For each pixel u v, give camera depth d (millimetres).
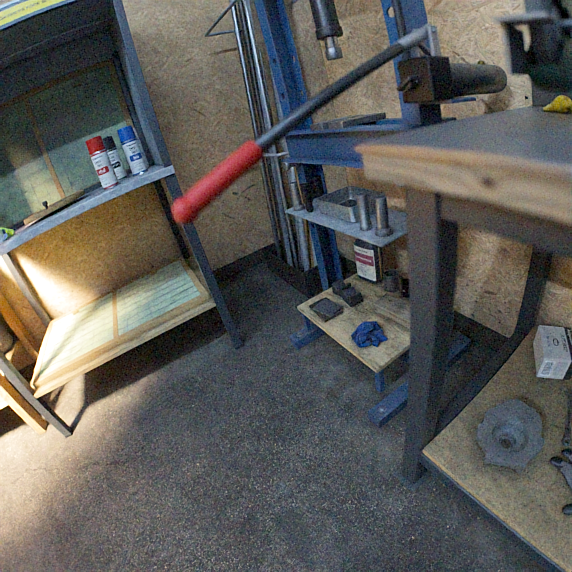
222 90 1575
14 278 1288
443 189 261
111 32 1047
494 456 497
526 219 234
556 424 529
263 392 1167
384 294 1162
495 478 492
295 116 371
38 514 769
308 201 948
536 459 486
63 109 1075
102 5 806
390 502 705
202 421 1098
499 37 534
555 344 634
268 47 837
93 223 1489
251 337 1474
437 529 601
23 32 686
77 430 1140
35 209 1165
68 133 1130
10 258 1255
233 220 1915
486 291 970
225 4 1360
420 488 714
